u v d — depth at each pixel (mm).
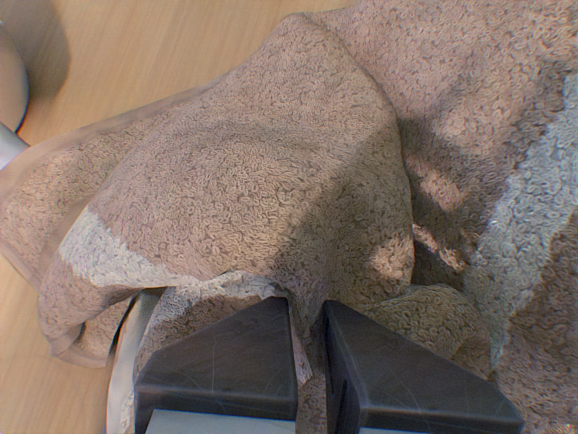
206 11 249
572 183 118
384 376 86
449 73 144
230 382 78
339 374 99
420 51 154
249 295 144
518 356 132
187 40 246
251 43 239
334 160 129
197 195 121
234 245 112
